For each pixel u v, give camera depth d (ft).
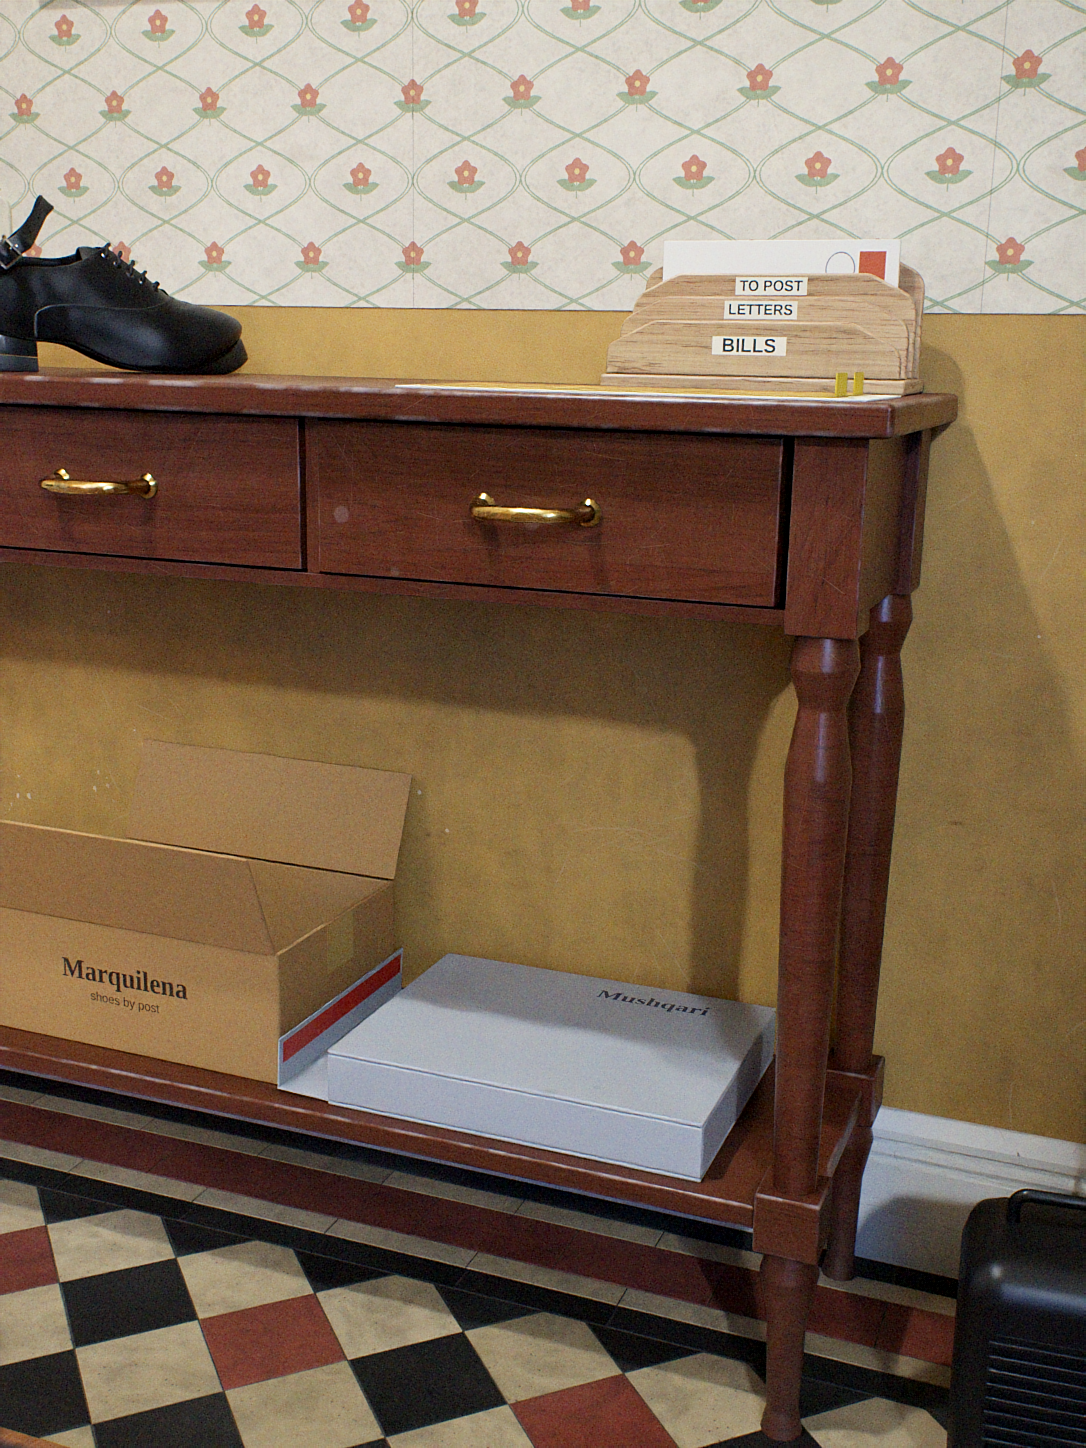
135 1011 4.827
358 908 5.016
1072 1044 4.714
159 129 5.184
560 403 3.726
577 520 3.757
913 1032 4.886
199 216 5.196
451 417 3.835
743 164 4.531
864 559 3.646
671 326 4.203
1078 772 4.544
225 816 5.498
